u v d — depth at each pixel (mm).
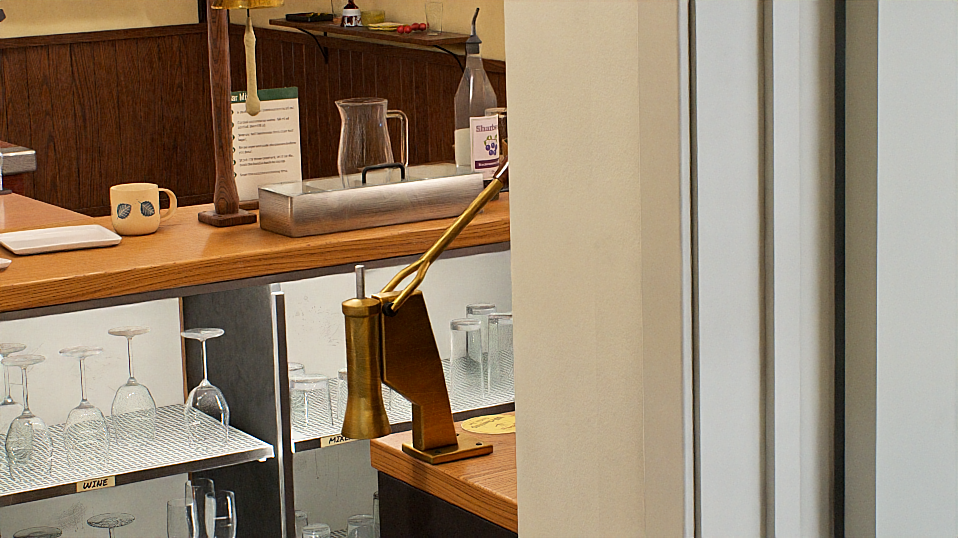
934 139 2101
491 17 8370
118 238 3981
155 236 4077
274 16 9884
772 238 2072
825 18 2081
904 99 2074
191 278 3849
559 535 2308
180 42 10280
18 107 9923
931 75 2087
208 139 10421
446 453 2839
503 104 8374
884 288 2095
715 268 2057
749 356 2093
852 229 2108
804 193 2099
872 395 2114
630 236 2134
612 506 2218
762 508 2129
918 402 2140
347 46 9328
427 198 4149
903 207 2093
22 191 6923
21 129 9945
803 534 2161
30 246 3968
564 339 2254
